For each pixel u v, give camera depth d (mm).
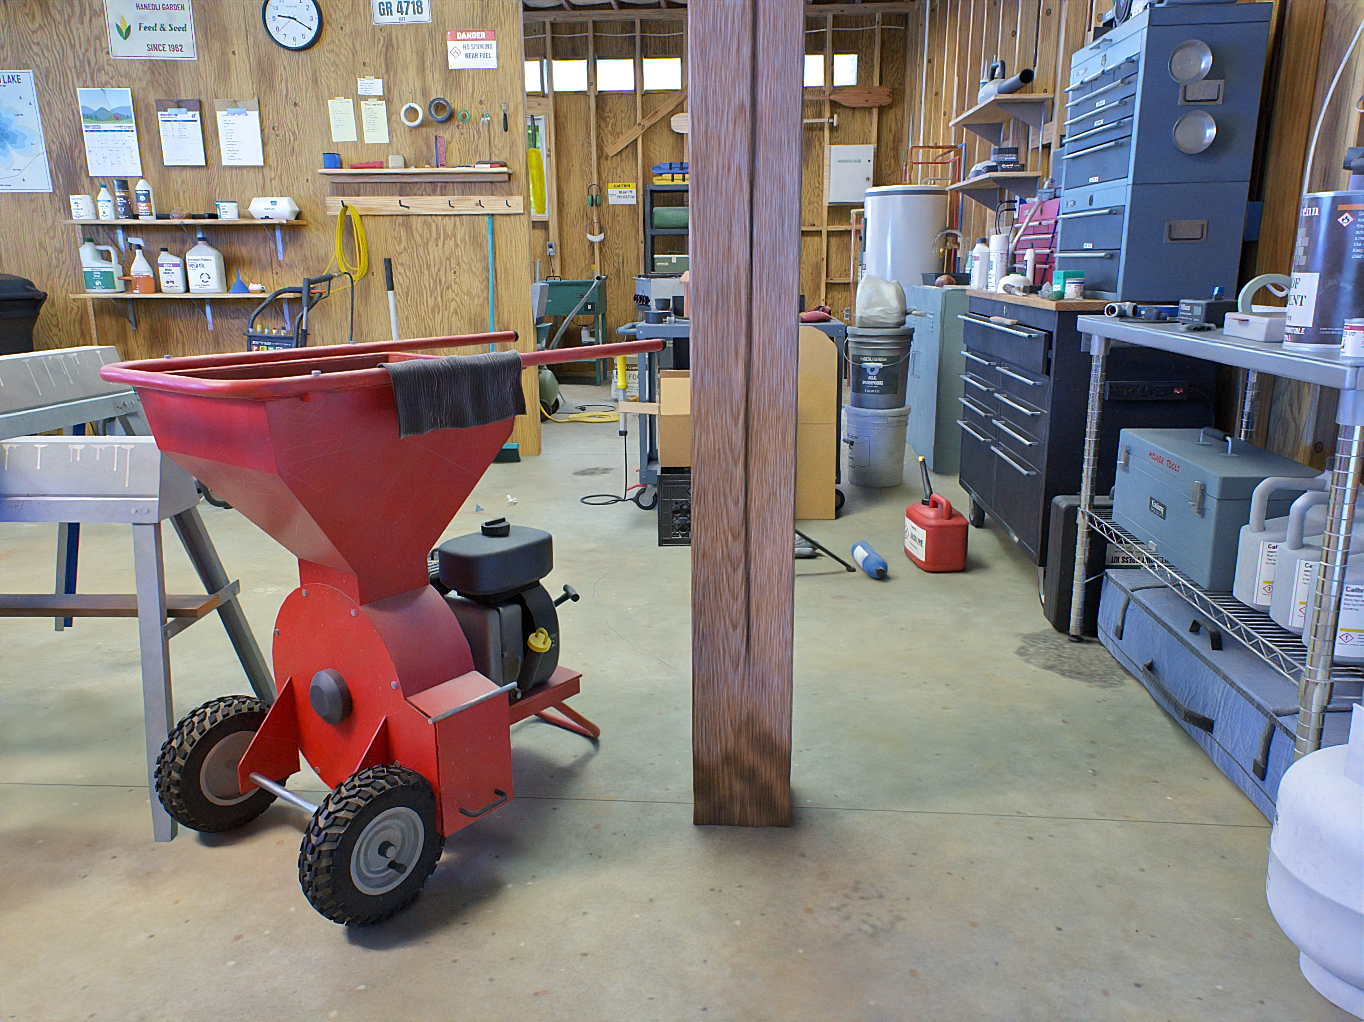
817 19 8830
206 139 5469
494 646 2054
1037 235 3811
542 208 5478
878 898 1786
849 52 8853
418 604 1871
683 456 4017
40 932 1730
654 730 2418
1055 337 2965
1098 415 2793
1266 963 1627
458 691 1819
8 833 2027
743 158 1722
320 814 1647
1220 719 2176
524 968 1620
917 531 3616
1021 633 3013
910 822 2021
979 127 5713
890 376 4790
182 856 1937
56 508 2040
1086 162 3171
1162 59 2731
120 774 2247
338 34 5309
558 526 4254
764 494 1852
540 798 2120
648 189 8716
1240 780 2093
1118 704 2541
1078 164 3245
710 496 1859
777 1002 1542
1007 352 3405
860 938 1683
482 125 5368
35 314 5385
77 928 1738
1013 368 3413
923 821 2025
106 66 5415
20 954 1677
